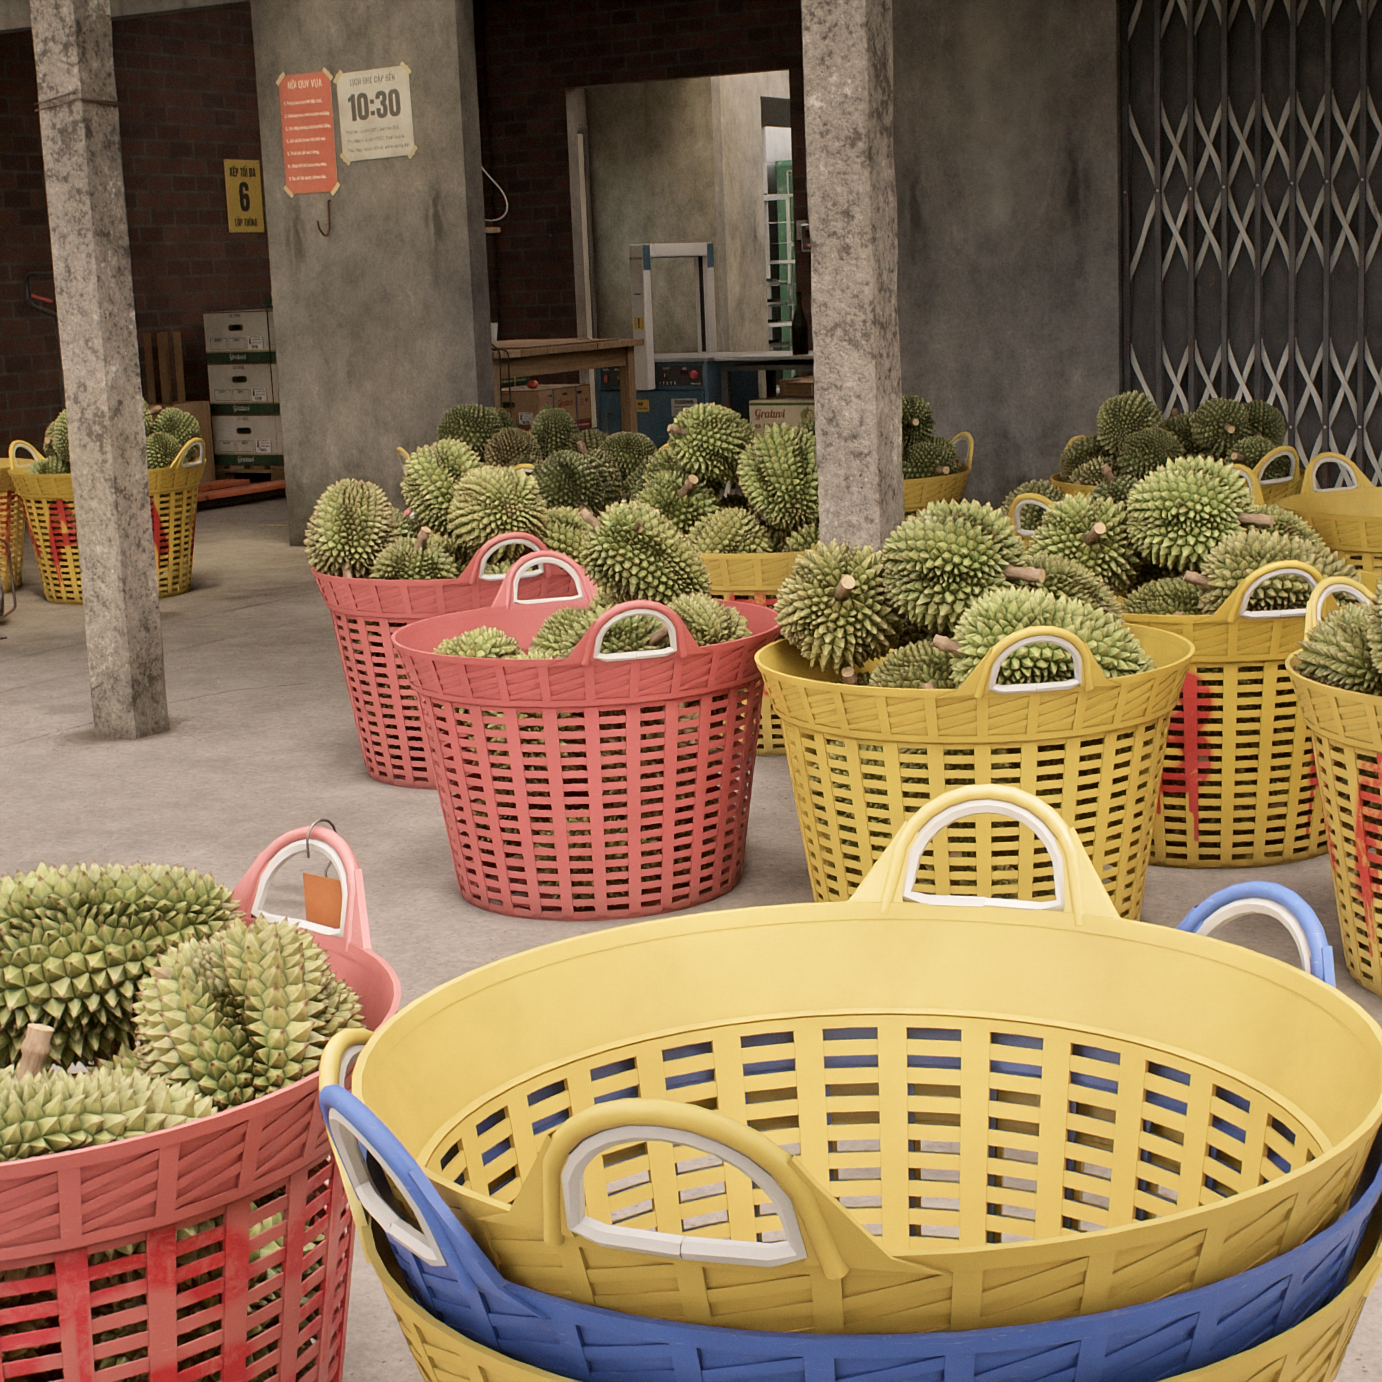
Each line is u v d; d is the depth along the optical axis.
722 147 15.689
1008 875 3.531
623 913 4.007
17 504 8.701
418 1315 1.432
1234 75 7.672
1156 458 6.256
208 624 7.702
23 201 11.551
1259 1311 1.358
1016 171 8.005
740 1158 1.232
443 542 5.197
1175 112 7.796
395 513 5.163
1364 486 5.941
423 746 5.053
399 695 5.033
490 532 4.997
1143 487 4.297
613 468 6.757
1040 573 3.634
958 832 3.513
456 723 3.990
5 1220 1.731
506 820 3.988
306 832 2.315
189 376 12.670
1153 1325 1.305
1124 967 1.858
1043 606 3.484
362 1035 1.698
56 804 5.093
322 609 7.943
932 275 8.225
